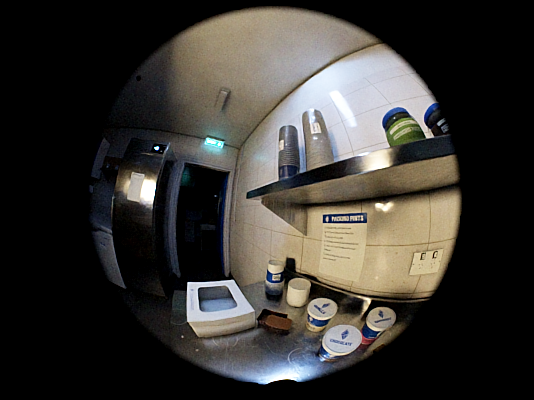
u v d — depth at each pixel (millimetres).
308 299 328
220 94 761
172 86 424
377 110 240
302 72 566
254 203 1072
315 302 222
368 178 130
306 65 478
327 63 397
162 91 399
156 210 708
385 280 164
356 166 123
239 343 92
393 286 124
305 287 320
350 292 257
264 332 153
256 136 1368
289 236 625
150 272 423
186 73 366
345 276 307
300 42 240
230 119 1247
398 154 69
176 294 198
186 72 354
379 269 205
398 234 186
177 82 413
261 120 1310
